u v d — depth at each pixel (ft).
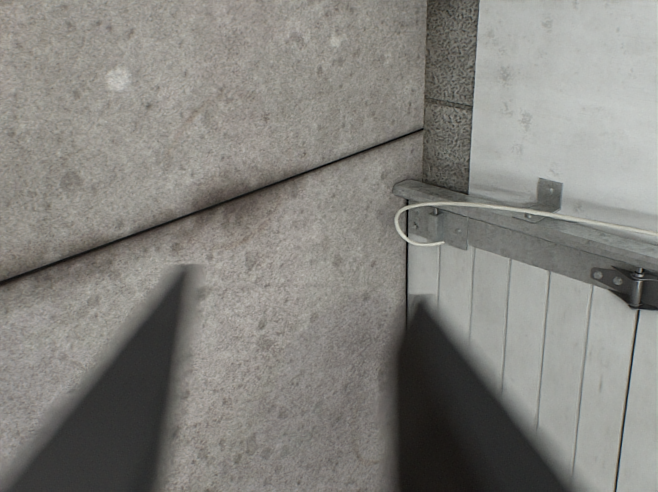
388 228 5.985
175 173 4.443
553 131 5.216
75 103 3.914
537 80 5.179
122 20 3.974
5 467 4.206
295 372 5.666
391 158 5.780
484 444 0.226
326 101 5.140
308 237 5.373
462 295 5.934
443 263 5.959
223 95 4.534
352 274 5.826
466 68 5.531
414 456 0.260
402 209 5.525
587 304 5.235
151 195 4.369
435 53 5.666
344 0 5.012
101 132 4.053
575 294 5.269
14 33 3.626
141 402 0.213
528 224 5.183
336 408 6.137
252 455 5.577
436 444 0.244
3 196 3.788
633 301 4.911
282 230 5.174
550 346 5.542
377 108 5.517
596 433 5.526
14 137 3.748
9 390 4.094
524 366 5.755
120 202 4.242
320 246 5.486
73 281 4.174
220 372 5.126
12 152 3.761
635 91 4.782
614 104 4.890
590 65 4.914
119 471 0.192
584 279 5.182
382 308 6.213
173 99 4.303
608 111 4.928
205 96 4.447
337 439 6.257
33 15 3.664
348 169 5.475
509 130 5.435
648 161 4.862
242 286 5.054
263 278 5.170
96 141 4.047
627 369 5.199
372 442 6.625
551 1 4.955
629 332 5.097
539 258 5.361
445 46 5.591
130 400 0.212
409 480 0.263
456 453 0.231
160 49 4.166
